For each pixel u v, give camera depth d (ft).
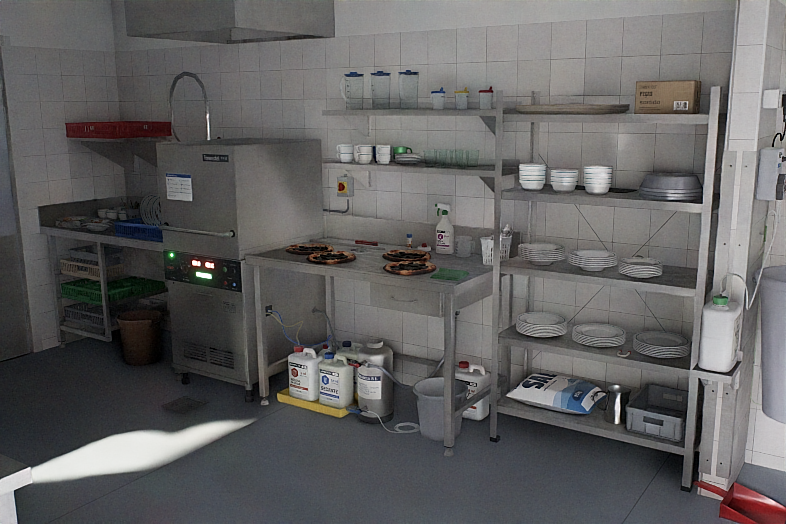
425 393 13.409
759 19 9.589
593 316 13.013
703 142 11.562
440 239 13.991
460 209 14.078
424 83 14.035
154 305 18.016
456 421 12.880
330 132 15.421
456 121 13.809
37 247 17.478
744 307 10.375
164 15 13.640
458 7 13.395
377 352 13.419
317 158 15.404
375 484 11.444
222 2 12.825
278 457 12.344
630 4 11.795
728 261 10.292
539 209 13.217
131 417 13.973
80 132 17.192
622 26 11.920
